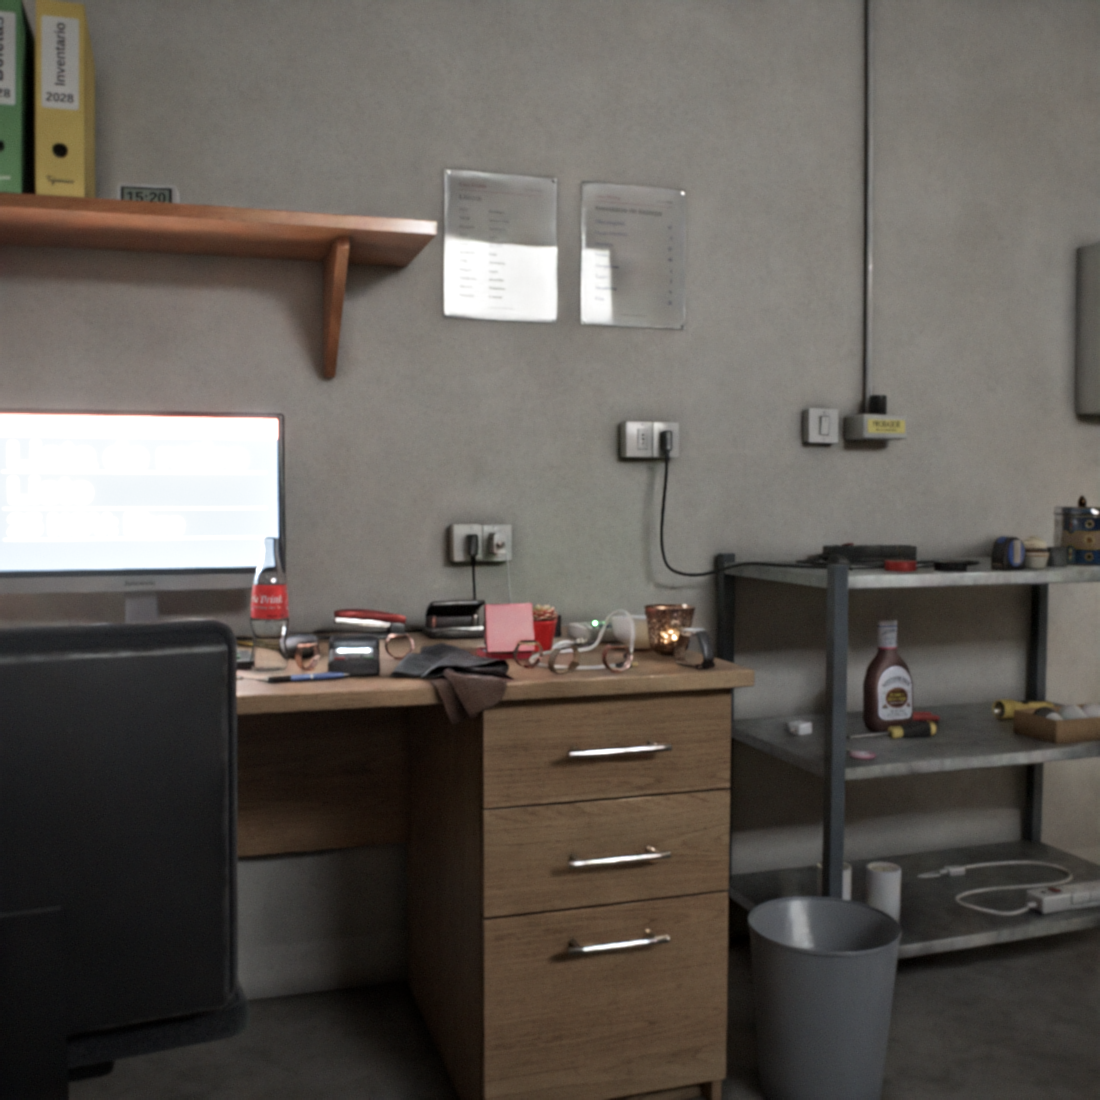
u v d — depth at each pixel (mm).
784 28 2520
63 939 1097
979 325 2714
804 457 2584
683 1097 1883
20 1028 1072
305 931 2288
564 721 1733
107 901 1111
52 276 2087
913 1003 2240
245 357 2201
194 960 1157
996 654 2773
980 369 2720
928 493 2691
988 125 2697
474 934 1760
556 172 2374
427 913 2122
